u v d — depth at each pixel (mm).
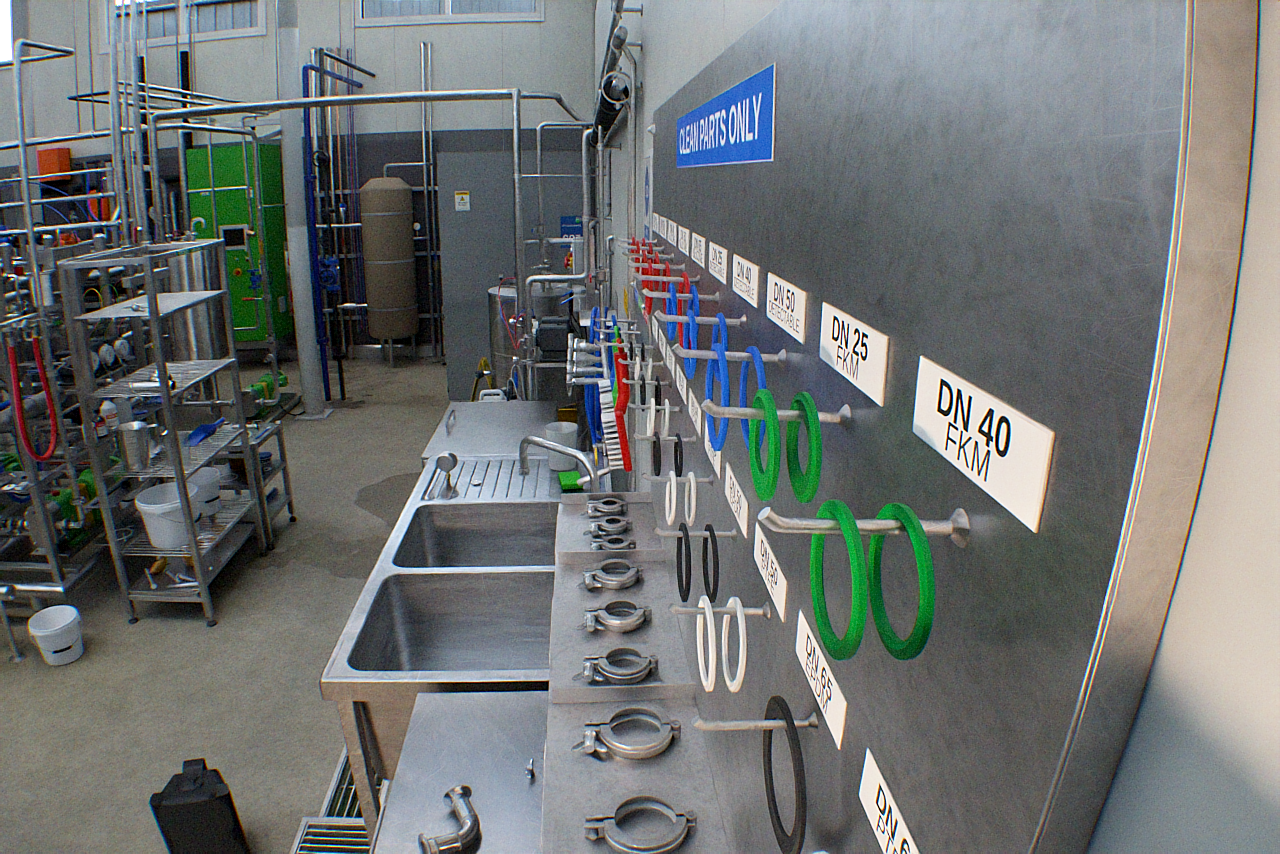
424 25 7474
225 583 3650
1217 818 145
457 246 6073
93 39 7084
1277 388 136
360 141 7762
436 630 2073
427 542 2474
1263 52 130
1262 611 139
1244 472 146
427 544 2475
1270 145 132
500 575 2046
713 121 669
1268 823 130
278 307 7793
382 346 8184
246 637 3211
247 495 4292
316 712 2763
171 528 3234
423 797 1251
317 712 2764
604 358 2586
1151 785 170
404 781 1285
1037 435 193
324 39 7406
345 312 8249
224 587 3612
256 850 2094
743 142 548
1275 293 136
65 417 4137
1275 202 133
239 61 7369
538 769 1333
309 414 6280
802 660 421
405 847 1139
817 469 330
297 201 5779
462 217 6010
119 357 3800
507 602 2069
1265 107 132
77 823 2077
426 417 6329
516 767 1336
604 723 825
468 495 2539
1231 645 148
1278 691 133
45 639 2809
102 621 3228
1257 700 138
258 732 2623
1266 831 130
